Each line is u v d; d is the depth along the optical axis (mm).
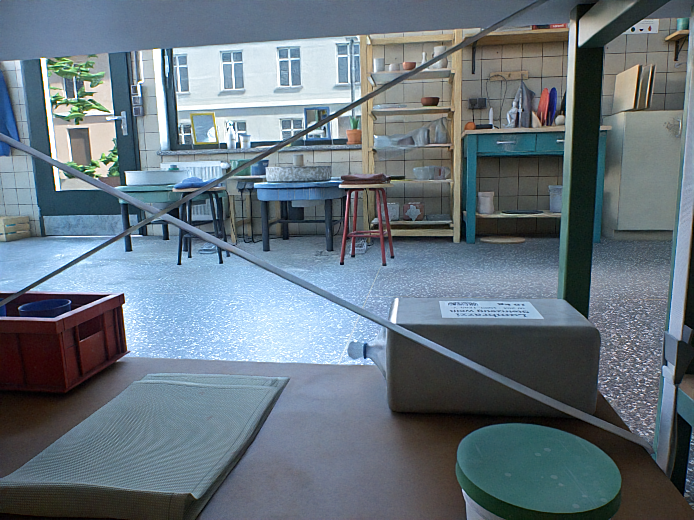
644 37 3661
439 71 3505
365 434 608
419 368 635
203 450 568
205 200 4034
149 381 765
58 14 676
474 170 3491
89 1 631
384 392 722
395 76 3658
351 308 572
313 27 778
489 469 410
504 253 3141
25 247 3969
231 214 3899
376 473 528
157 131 4336
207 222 3855
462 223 4009
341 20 746
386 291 2229
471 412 639
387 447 578
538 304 707
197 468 532
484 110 3918
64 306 788
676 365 487
